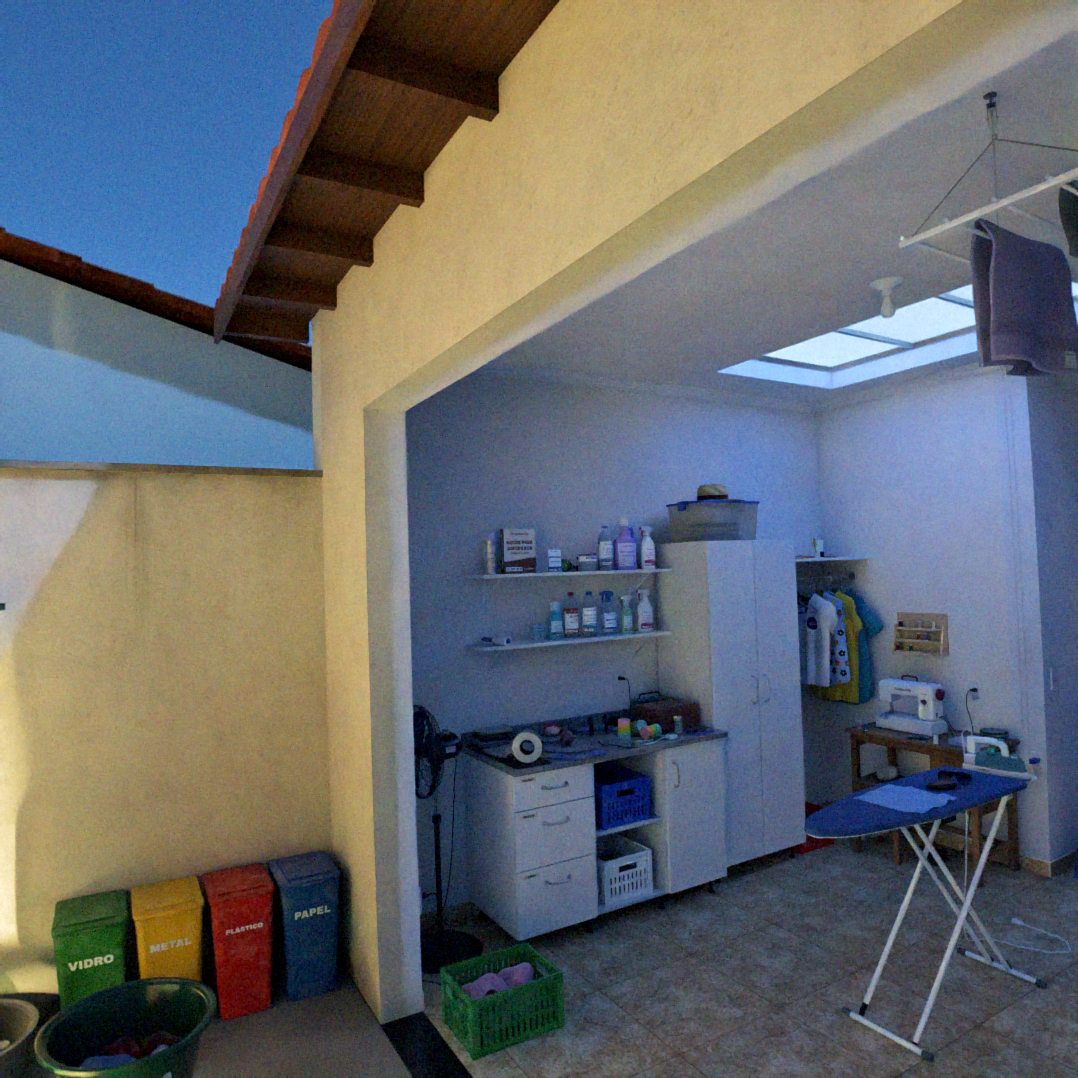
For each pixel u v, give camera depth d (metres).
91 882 3.072
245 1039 2.865
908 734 4.457
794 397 5.207
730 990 3.122
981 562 4.413
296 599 3.564
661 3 1.392
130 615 3.206
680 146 1.353
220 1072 2.664
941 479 4.630
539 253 1.802
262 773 3.443
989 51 0.984
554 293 1.860
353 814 3.242
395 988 2.995
